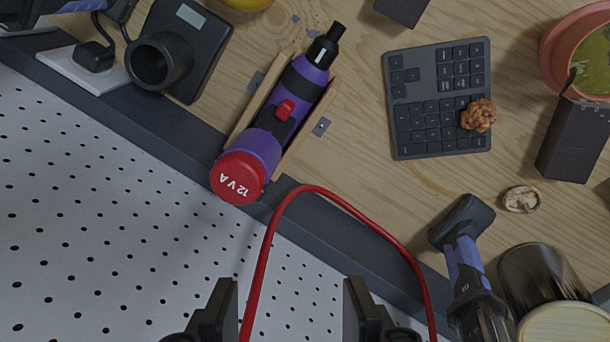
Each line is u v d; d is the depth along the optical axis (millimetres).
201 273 421
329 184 607
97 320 327
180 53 484
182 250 430
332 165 592
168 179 500
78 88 488
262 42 530
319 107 478
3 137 411
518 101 513
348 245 557
